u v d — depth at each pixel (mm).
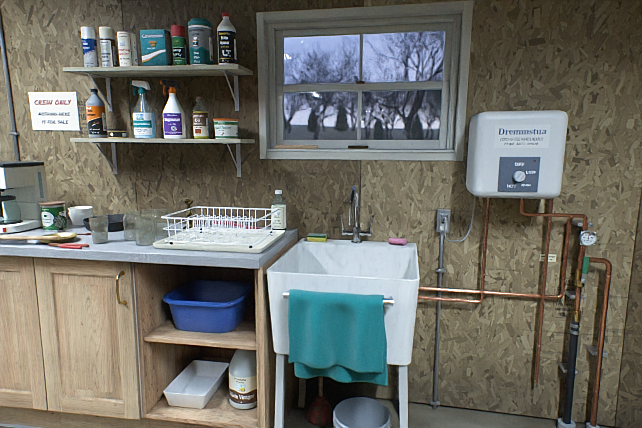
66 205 2518
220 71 2096
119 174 2427
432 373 2286
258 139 2252
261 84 2203
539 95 1984
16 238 1903
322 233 2271
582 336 2120
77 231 2195
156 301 2010
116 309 1897
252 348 1836
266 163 2265
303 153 2220
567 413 2105
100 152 2426
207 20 2095
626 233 2012
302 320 1628
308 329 1612
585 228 1962
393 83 2149
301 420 2195
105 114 2289
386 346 1619
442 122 2137
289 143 2291
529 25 1947
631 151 1956
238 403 1992
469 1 1974
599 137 1969
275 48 2257
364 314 1565
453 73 2081
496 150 1798
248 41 2180
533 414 2224
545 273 2046
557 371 2168
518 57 1974
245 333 1953
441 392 2293
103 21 2300
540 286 2117
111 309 1897
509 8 1950
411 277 2080
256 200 2308
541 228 2073
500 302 2163
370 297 1571
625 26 1885
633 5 1869
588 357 2131
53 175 2502
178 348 2225
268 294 1827
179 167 2356
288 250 2027
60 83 2401
